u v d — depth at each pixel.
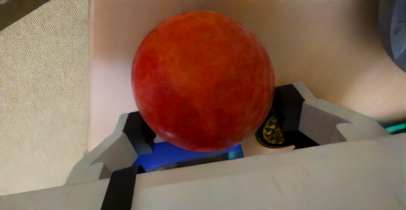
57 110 1.138
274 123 0.165
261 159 0.061
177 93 0.073
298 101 0.090
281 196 0.051
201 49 0.066
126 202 0.055
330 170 0.054
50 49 0.926
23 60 0.938
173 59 0.068
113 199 0.057
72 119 1.194
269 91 0.082
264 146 0.183
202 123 0.080
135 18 0.106
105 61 0.118
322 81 0.157
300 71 0.147
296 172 0.055
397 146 0.056
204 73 0.066
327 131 0.086
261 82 0.076
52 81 1.025
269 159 0.060
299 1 0.115
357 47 0.142
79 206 0.059
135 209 0.055
